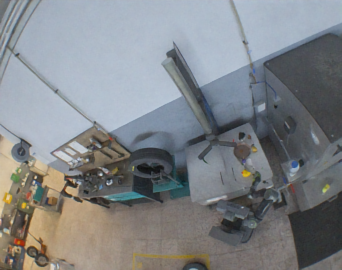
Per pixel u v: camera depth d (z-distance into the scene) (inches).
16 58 45.32
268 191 32.49
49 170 267.14
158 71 53.09
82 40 43.89
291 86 34.28
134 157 68.37
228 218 28.43
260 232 51.50
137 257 77.93
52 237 135.44
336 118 20.25
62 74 53.05
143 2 35.95
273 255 39.52
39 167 259.21
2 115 70.02
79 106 65.42
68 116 70.20
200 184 62.05
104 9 37.02
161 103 63.91
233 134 66.66
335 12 21.84
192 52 47.26
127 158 94.85
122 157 94.56
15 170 224.86
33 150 98.33
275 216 51.55
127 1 35.63
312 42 34.26
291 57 38.84
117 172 92.12
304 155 35.36
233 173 54.40
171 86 57.65
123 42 45.24
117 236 97.11
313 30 31.84
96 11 37.26
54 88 57.74
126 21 40.18
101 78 55.16
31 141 89.05
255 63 47.67
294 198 49.89
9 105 64.09
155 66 51.67
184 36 43.39
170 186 75.30
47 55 46.52
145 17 39.35
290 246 36.82
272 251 41.21
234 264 48.01
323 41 30.43
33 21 36.22
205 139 81.81
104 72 53.31
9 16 32.36
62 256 107.73
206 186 59.80
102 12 37.67
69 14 36.89
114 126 74.91
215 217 71.48
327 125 21.71
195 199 58.94
